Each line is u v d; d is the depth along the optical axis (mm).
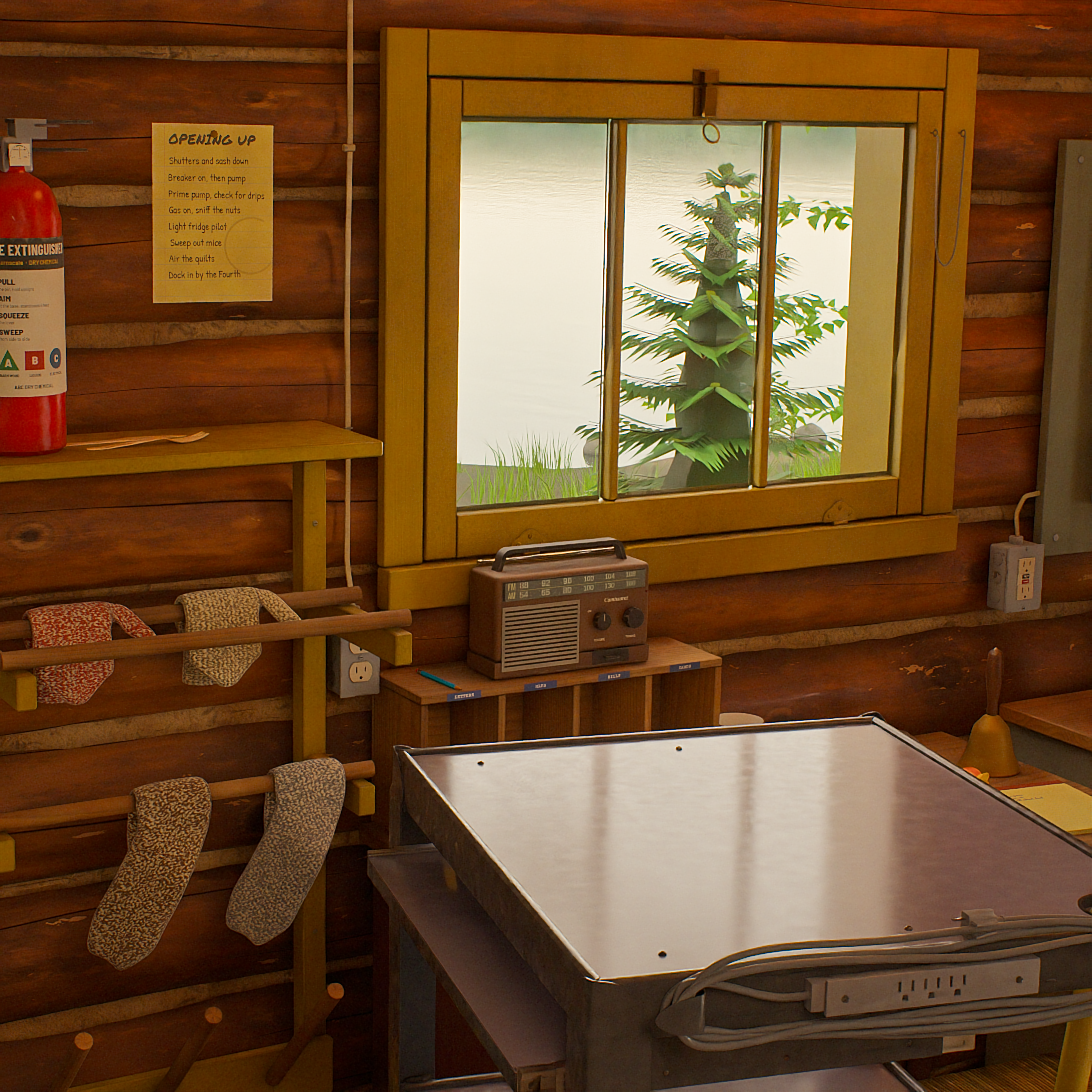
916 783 2276
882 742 2420
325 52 2859
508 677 2963
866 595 3423
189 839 2688
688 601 3252
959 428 3488
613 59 2991
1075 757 3433
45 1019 2905
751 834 2108
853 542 3331
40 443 2552
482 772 2287
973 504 3539
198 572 2881
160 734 2912
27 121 2519
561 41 2947
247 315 2859
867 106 3218
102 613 2635
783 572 3337
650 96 3031
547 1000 1935
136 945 2681
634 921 1878
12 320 2512
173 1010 2997
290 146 2819
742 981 1768
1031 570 3507
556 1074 1792
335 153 2856
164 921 2677
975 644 3579
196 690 2894
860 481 3339
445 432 2965
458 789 2229
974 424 3507
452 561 3009
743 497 3233
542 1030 1872
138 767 2880
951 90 3289
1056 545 3566
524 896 1919
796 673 3399
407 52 2837
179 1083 2819
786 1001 1773
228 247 2785
